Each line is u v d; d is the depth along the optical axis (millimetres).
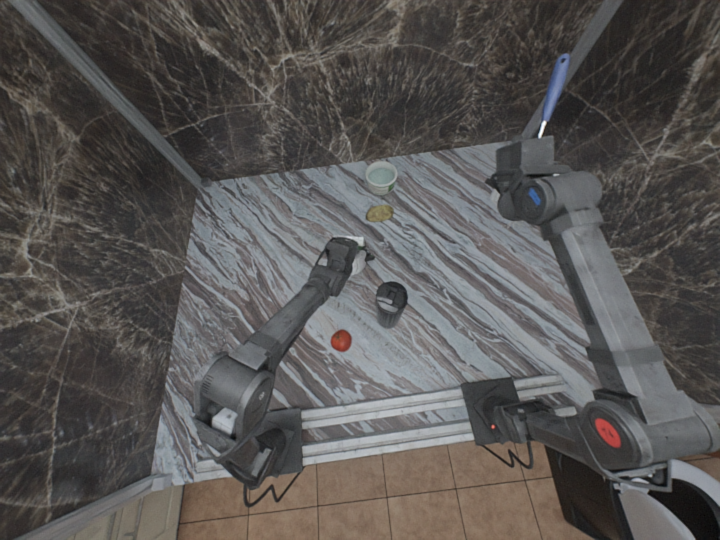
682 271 583
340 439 633
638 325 266
